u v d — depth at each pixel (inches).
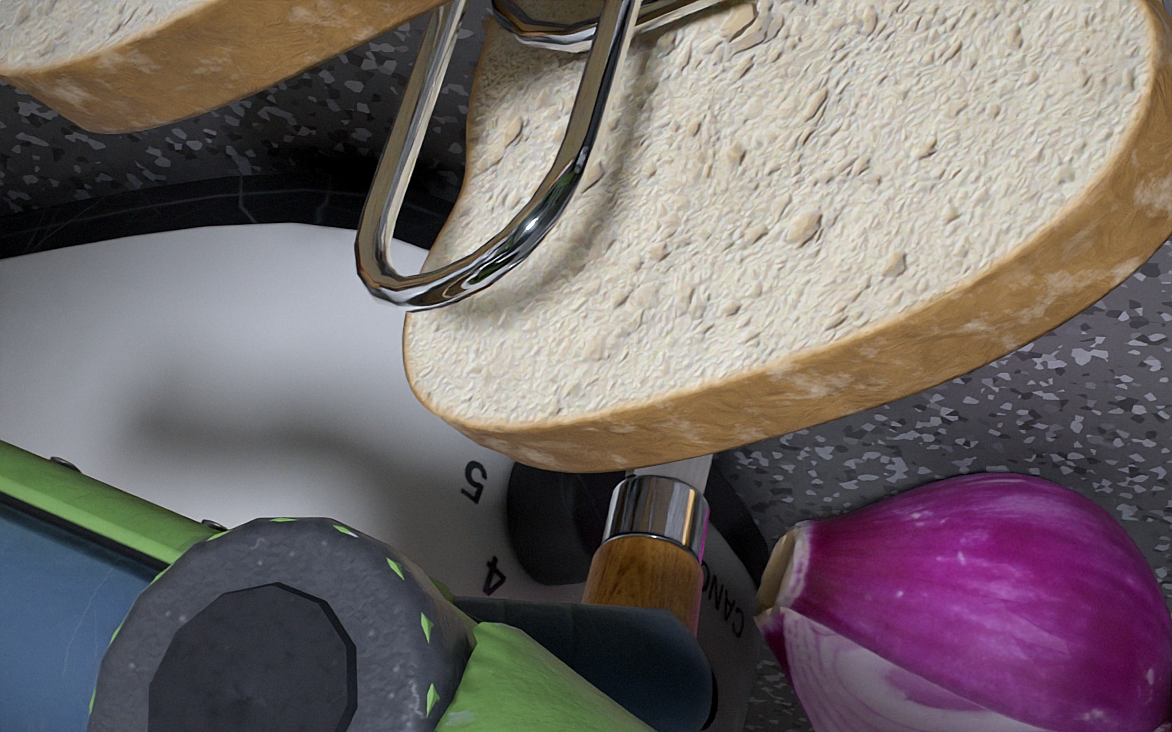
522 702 4.90
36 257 17.46
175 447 15.60
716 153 10.79
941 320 9.56
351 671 4.95
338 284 16.13
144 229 17.01
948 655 16.74
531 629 7.82
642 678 7.80
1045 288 9.46
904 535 17.25
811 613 17.32
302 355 15.83
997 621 16.72
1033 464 18.37
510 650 5.10
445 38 10.19
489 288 11.50
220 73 9.24
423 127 9.97
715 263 10.46
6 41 9.94
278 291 16.15
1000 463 18.46
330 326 15.94
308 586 5.08
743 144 10.69
